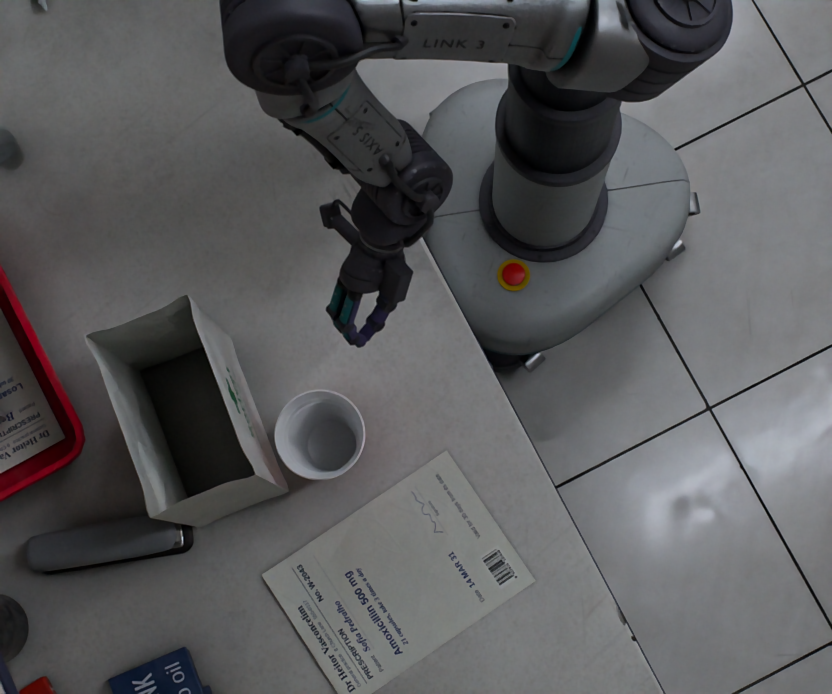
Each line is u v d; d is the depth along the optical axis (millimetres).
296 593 1278
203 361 1324
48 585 1290
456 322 1321
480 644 1264
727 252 2242
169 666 1256
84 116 1375
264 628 1275
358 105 922
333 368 1318
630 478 2179
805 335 2211
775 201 2254
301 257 1339
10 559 1295
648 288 2235
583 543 1279
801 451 2177
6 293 1261
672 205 1993
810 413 2188
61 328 1335
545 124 1487
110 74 1382
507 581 1273
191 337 1261
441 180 1015
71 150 1369
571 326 1979
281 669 1267
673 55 861
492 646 1264
